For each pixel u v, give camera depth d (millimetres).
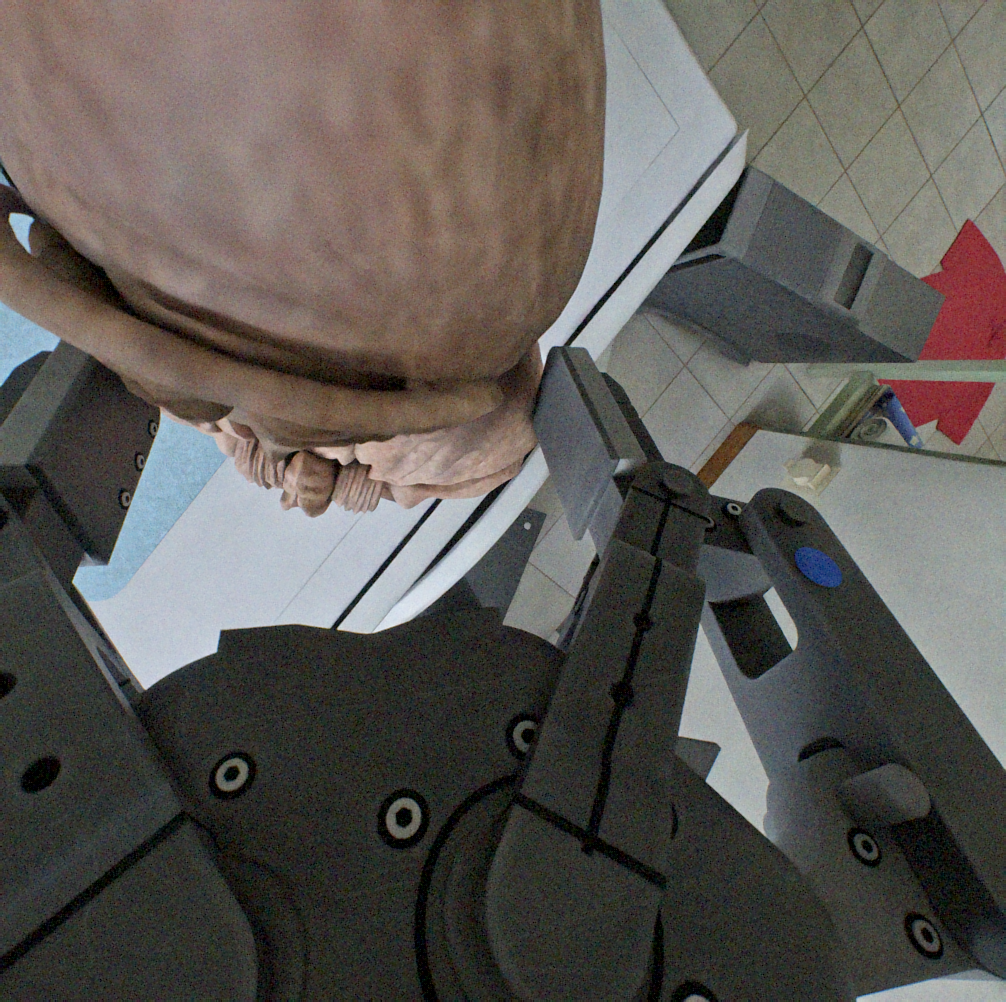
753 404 1619
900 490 1101
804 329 1171
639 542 70
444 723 50
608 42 340
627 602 57
